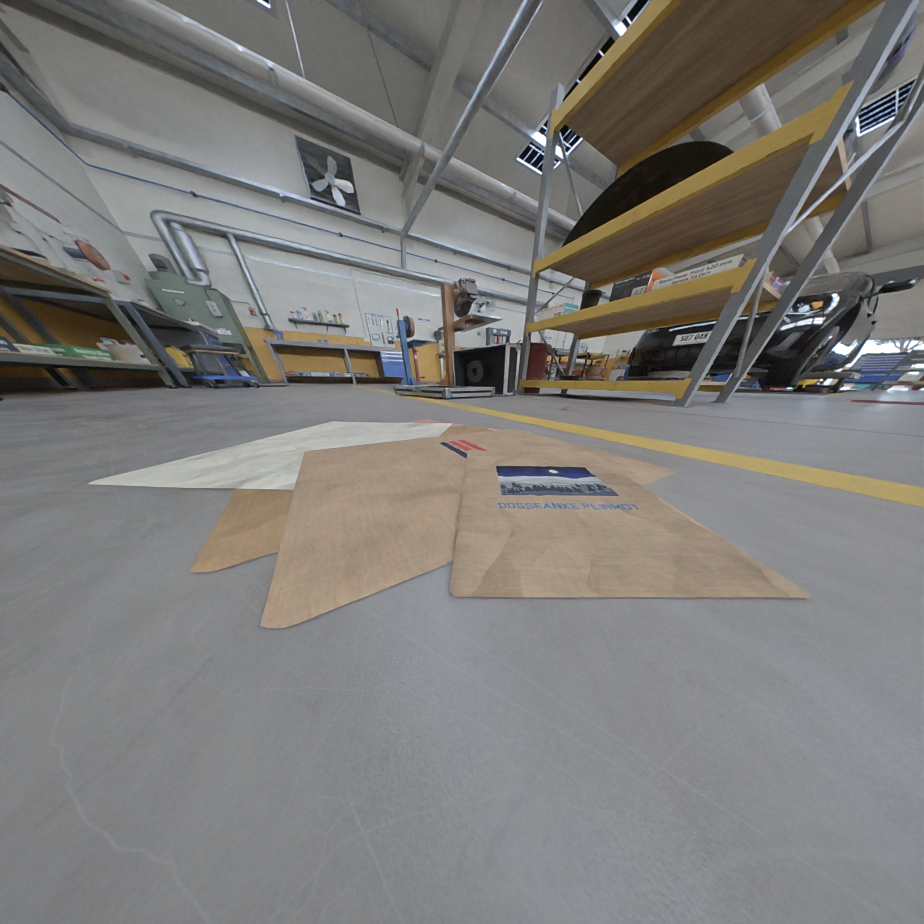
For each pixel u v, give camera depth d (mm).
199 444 314
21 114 2175
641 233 934
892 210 5251
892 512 165
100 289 1499
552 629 84
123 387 2022
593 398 1301
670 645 79
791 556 121
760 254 630
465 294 1871
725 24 685
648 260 1139
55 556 116
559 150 3712
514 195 3664
